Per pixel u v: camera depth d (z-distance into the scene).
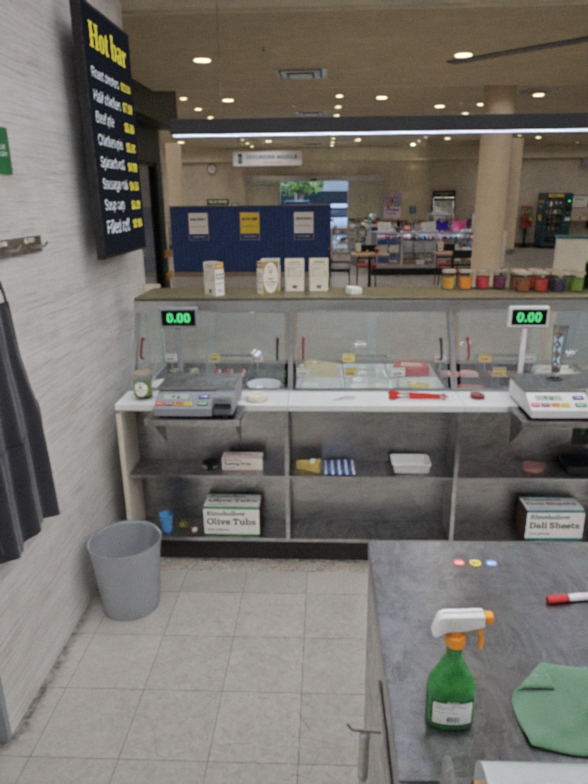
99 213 2.627
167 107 8.867
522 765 0.775
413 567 1.501
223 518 3.057
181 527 3.154
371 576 1.499
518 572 1.477
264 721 2.158
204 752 2.040
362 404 2.804
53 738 2.099
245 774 1.960
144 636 2.583
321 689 2.296
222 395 2.637
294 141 18.511
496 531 3.096
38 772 1.975
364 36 5.463
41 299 2.319
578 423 2.564
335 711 2.197
